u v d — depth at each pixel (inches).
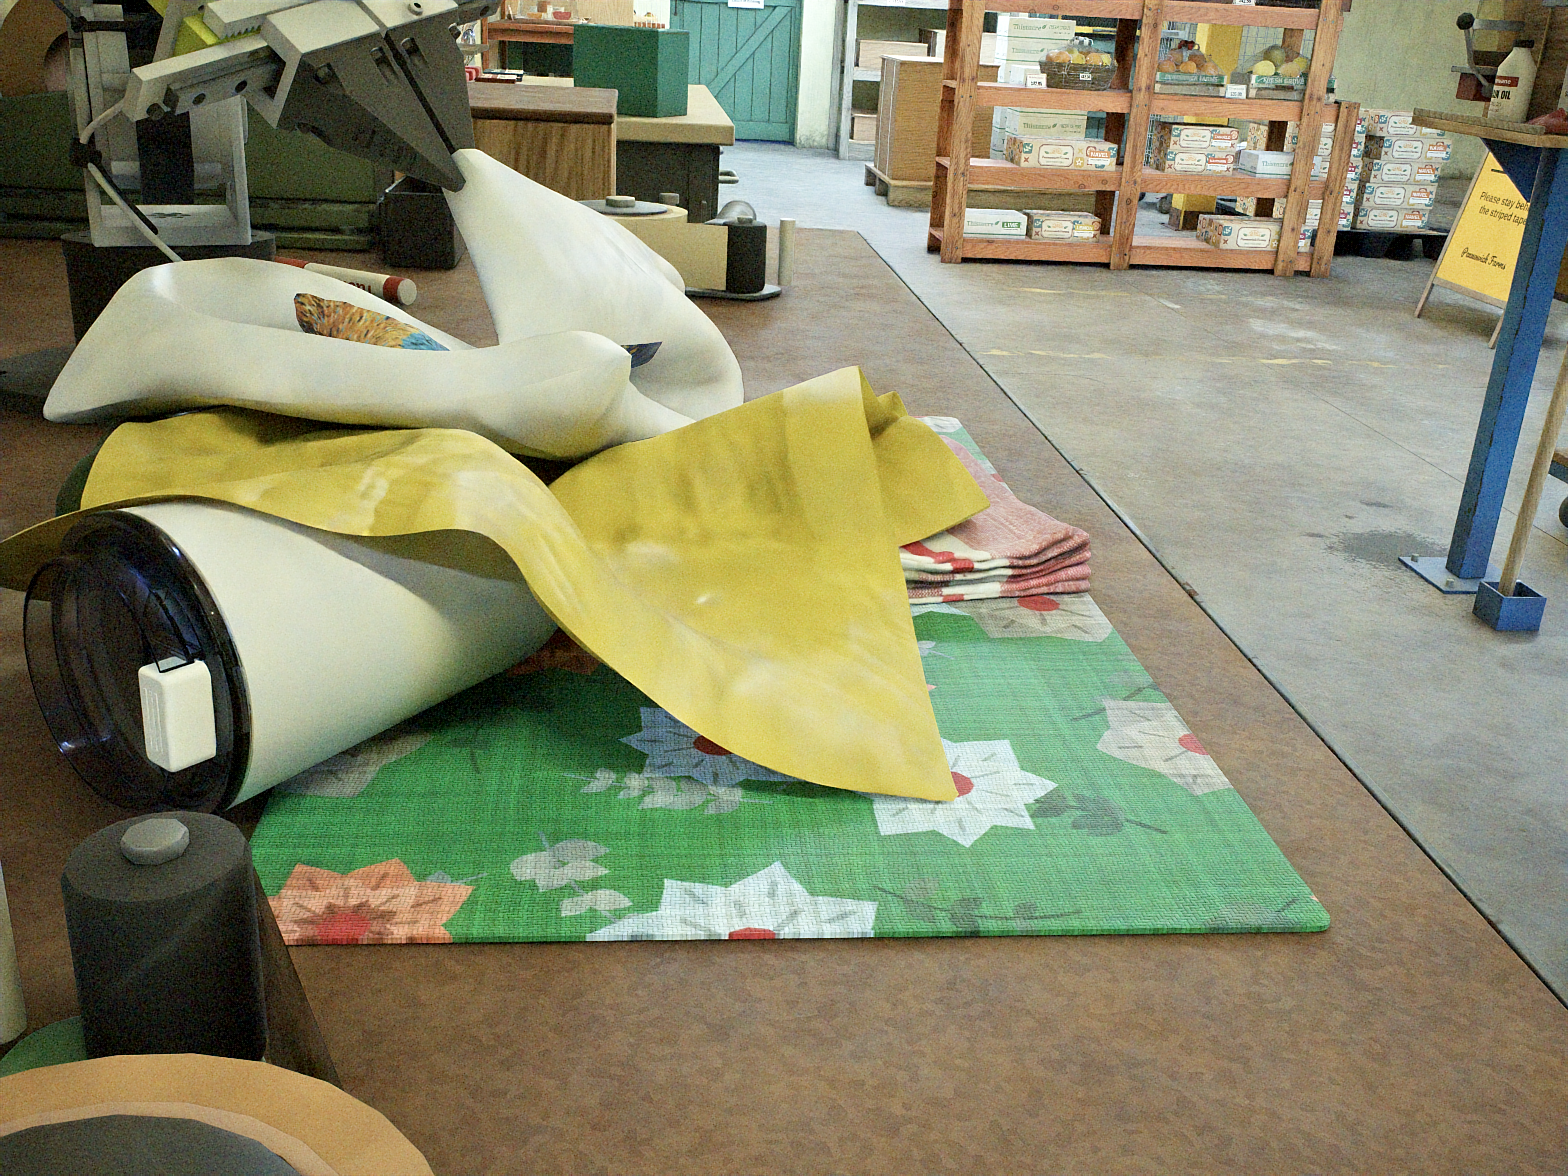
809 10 437.66
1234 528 134.21
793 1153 11.69
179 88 21.37
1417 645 110.90
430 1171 8.49
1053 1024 13.36
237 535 14.91
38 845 15.14
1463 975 14.40
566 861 15.24
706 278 43.93
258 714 14.50
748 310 42.80
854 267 50.71
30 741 17.13
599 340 21.95
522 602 17.53
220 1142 8.45
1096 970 14.15
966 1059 12.85
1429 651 109.94
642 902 14.63
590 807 16.27
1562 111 105.36
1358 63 459.23
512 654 17.92
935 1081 12.56
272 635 14.60
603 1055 12.64
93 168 28.95
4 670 18.78
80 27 28.26
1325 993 14.01
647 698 18.84
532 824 15.87
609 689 19.02
